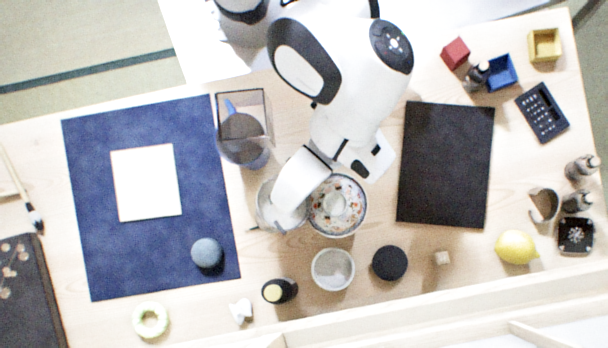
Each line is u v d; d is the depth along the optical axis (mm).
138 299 1051
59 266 1052
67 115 1042
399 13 1179
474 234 1035
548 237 1033
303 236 1041
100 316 1053
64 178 1046
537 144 1027
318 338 762
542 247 1033
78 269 1051
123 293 1049
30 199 1048
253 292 1046
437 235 1036
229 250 1042
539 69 1023
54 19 1748
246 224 1042
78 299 1053
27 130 1044
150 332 1033
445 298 757
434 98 1028
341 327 761
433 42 1025
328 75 636
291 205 775
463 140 1019
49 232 1050
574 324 691
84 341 1055
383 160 757
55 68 1754
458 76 1026
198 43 1189
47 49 1752
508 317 710
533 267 1035
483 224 1024
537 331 601
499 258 1036
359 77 631
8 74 1757
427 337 713
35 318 1010
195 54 1190
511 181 1030
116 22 1745
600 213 1029
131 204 1040
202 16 1187
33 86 1756
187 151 1037
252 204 1041
